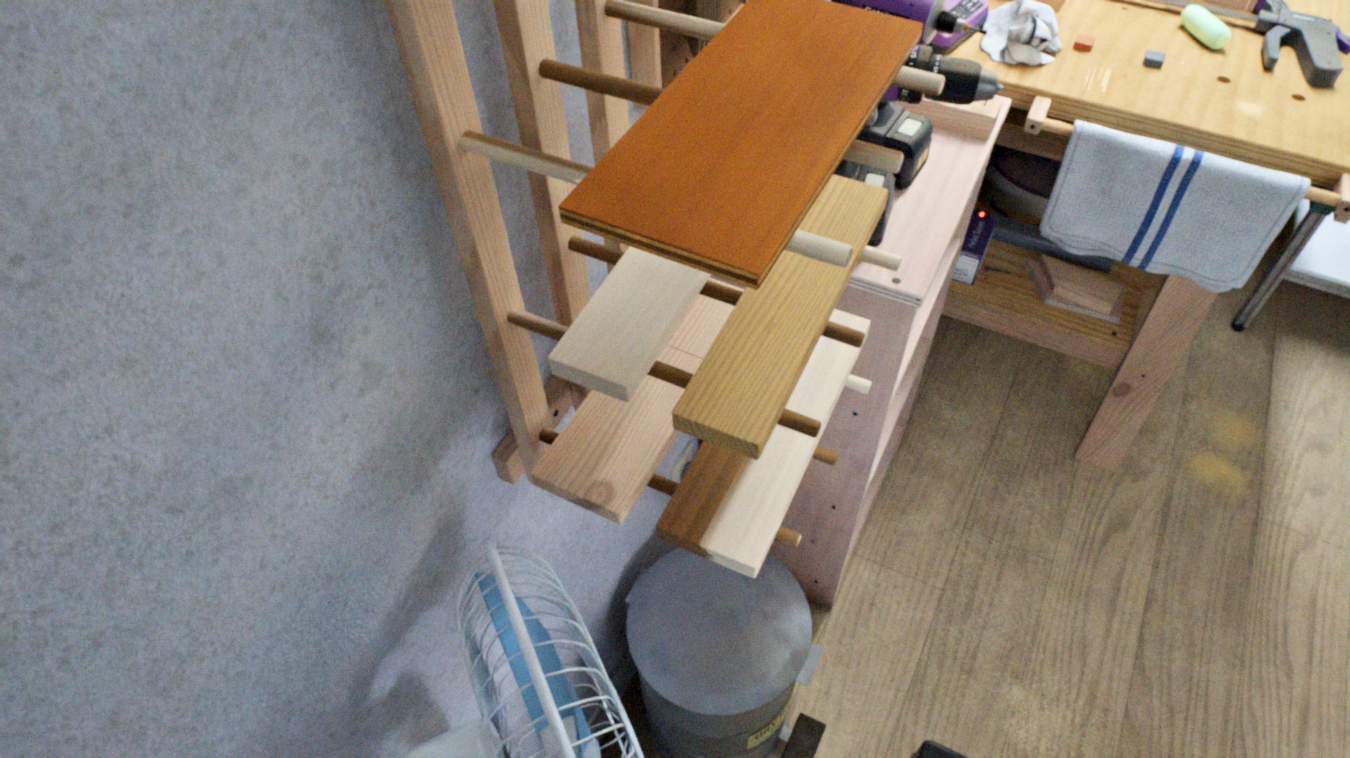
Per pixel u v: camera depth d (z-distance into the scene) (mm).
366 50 484
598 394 781
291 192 470
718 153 489
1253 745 1454
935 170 1089
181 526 480
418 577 747
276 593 578
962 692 1529
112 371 407
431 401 670
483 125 608
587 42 643
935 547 1709
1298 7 1323
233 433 493
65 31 334
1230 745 1455
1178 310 1544
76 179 360
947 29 916
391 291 579
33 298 360
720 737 1252
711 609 1227
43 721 437
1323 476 1781
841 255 455
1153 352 1611
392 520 678
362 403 593
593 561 1166
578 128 730
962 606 1630
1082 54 1248
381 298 572
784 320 615
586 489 719
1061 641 1581
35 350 369
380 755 796
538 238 733
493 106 611
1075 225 1255
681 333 824
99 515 428
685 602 1237
